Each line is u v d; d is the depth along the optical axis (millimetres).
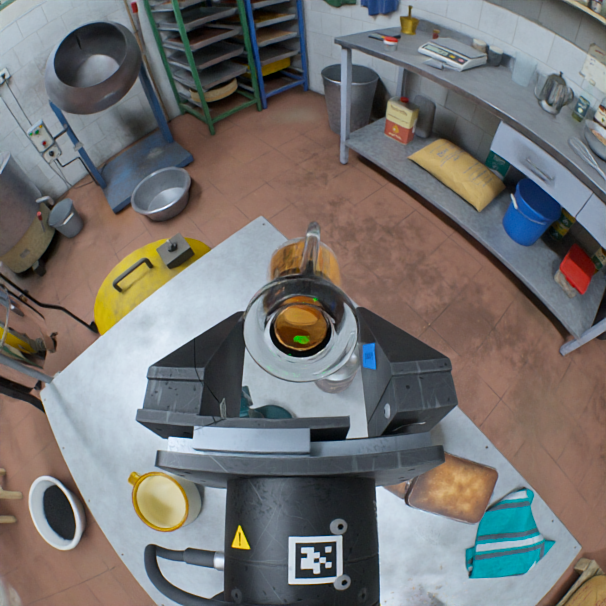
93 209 1967
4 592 679
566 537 332
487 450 458
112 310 863
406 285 1503
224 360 148
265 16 1779
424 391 109
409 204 1730
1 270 1845
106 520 438
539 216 1106
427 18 1163
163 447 508
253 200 1822
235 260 672
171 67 2010
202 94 1852
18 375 851
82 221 1906
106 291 890
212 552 108
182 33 1390
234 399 162
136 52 1153
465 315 1407
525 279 1249
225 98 2469
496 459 447
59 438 514
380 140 1718
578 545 310
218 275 659
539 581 298
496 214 1423
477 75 959
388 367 118
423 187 1524
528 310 1382
